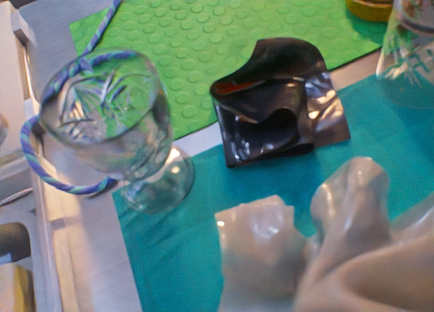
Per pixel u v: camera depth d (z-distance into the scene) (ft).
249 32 1.564
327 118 1.240
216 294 1.043
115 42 1.689
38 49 1.779
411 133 1.192
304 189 1.158
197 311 1.029
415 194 1.088
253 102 1.238
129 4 1.819
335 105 1.257
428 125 1.196
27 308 1.254
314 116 1.271
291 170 1.201
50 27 1.854
